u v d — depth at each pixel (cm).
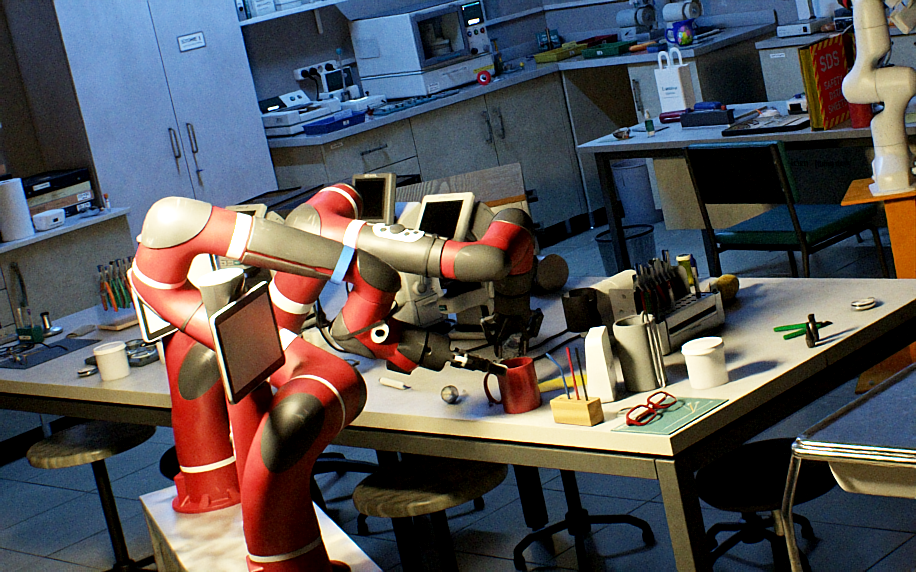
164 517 393.2
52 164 785.8
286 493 323.9
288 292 395.5
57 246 729.3
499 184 655.1
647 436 341.7
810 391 371.1
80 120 762.1
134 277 344.7
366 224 368.4
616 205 736.8
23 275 718.1
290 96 869.9
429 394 401.2
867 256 771.0
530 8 1015.3
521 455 367.7
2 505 657.8
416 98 866.8
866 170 684.0
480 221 436.7
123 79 775.5
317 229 368.0
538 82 921.8
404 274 452.3
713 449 347.9
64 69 759.8
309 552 329.1
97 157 765.2
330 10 911.3
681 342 397.5
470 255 359.2
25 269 718.8
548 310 457.6
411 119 858.7
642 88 898.6
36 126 786.4
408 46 885.4
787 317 405.5
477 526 536.3
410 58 886.7
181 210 337.5
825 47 655.2
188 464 393.8
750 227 637.8
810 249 612.2
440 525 424.9
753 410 360.3
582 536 486.9
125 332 536.5
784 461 389.4
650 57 886.7
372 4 931.4
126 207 753.3
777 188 609.3
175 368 392.1
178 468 480.0
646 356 368.9
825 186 698.7
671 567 475.9
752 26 918.4
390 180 449.3
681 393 364.2
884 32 580.6
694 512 343.2
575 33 1008.1
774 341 388.3
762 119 697.2
